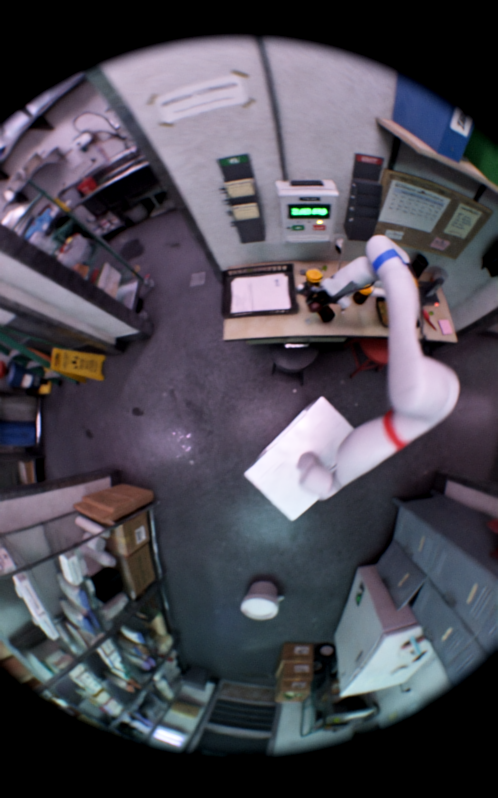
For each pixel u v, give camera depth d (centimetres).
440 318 74.2
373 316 83.0
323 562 140.1
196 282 192.1
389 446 32.5
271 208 61.9
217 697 90.4
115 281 157.0
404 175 30.8
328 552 140.7
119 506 133.2
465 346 128.1
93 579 94.1
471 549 42.3
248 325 95.1
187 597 160.2
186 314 189.8
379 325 82.0
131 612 103.2
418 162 23.4
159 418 184.3
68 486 125.5
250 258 94.1
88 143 90.7
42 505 97.8
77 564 79.2
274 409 164.0
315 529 146.1
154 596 152.7
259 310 87.9
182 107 19.0
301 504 84.2
